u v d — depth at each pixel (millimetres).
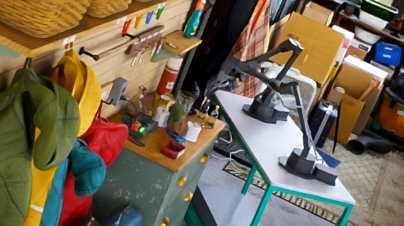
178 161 3901
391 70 8941
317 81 7428
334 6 9251
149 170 3884
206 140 4259
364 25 8866
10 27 2205
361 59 8983
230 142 6837
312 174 4381
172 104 4446
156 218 3930
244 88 5748
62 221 3700
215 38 5731
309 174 4365
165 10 4173
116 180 3939
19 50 2122
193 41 4453
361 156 7782
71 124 2709
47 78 2707
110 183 3951
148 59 4257
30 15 2333
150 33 4007
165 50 4255
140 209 3939
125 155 3899
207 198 5004
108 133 3755
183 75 5829
